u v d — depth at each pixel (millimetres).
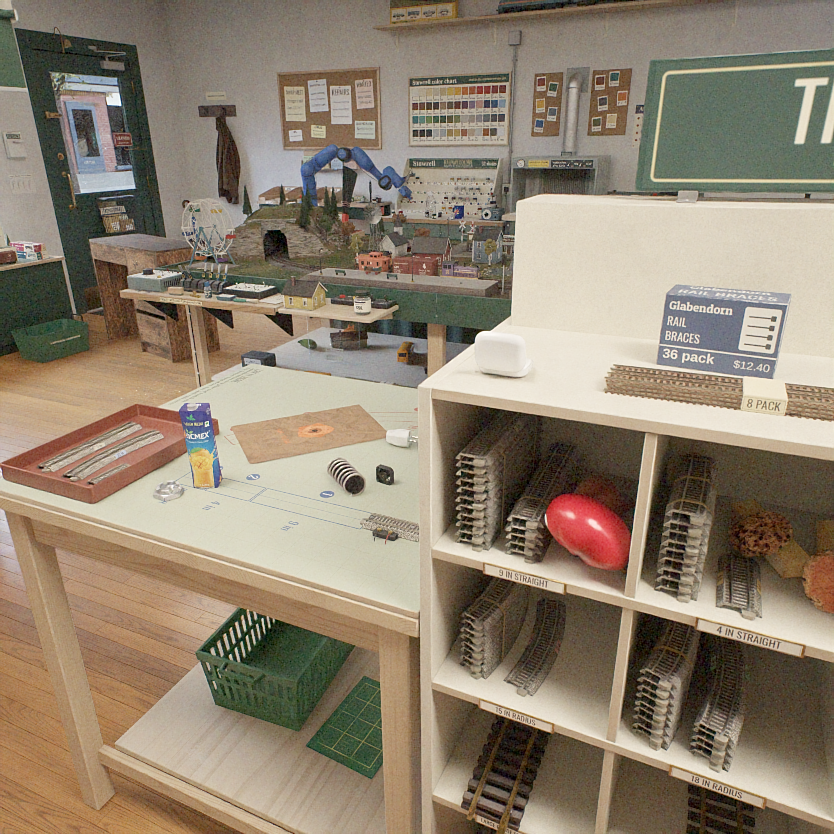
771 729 871
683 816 999
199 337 3472
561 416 724
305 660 1769
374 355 3991
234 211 6848
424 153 5795
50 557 1356
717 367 809
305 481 1270
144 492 1239
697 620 738
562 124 5249
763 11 4494
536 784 1048
